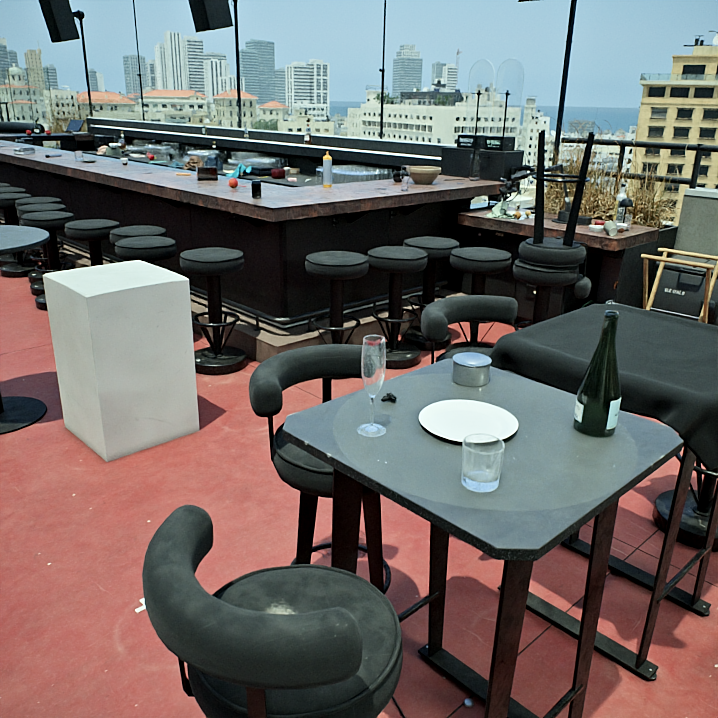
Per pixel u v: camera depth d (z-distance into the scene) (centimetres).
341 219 500.3
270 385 189.3
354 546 179.3
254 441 368.2
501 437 152.5
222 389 432.8
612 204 531.7
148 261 464.5
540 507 129.0
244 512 305.0
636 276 506.5
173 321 348.5
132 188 550.3
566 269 423.2
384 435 155.3
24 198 651.5
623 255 483.8
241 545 282.5
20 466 338.4
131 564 269.5
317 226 486.3
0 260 721.8
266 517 301.7
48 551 276.1
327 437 153.8
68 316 335.8
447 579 265.1
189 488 322.7
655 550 285.2
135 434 351.1
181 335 354.0
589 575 165.0
